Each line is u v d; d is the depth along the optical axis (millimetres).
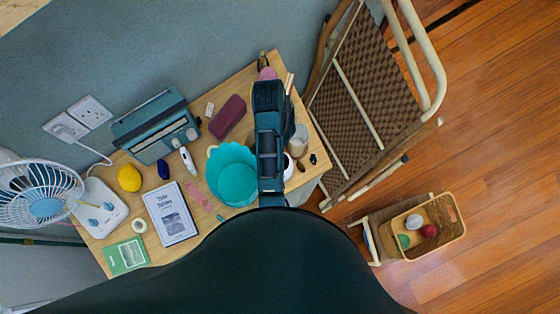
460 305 1505
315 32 793
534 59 1295
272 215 107
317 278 83
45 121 601
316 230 100
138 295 79
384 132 821
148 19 516
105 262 871
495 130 1351
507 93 1322
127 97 657
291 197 1007
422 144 1367
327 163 810
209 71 718
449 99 1330
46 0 280
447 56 1299
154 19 522
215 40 638
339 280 87
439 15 1270
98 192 804
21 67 479
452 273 1475
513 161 1374
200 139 804
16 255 895
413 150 1372
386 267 1475
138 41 545
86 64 533
